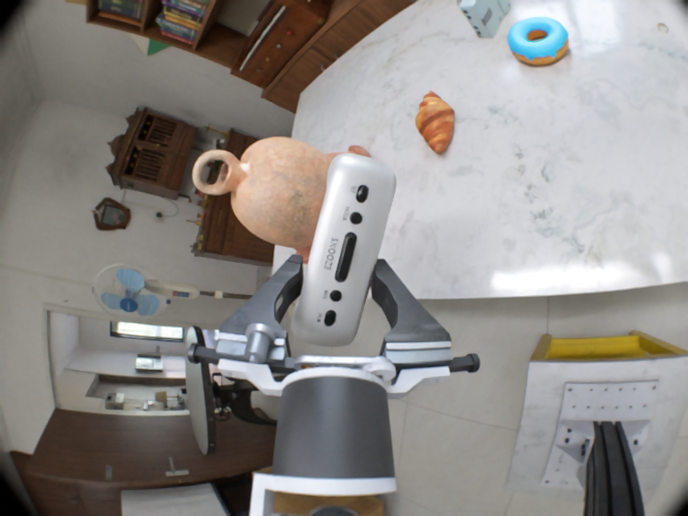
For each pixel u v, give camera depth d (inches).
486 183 11.23
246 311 5.63
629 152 5.88
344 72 23.77
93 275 51.30
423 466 35.38
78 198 47.78
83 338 114.83
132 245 61.72
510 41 9.10
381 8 23.56
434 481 32.80
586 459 7.89
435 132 12.63
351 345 55.05
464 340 36.72
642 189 5.52
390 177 7.18
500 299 33.74
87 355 105.19
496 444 27.95
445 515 28.46
